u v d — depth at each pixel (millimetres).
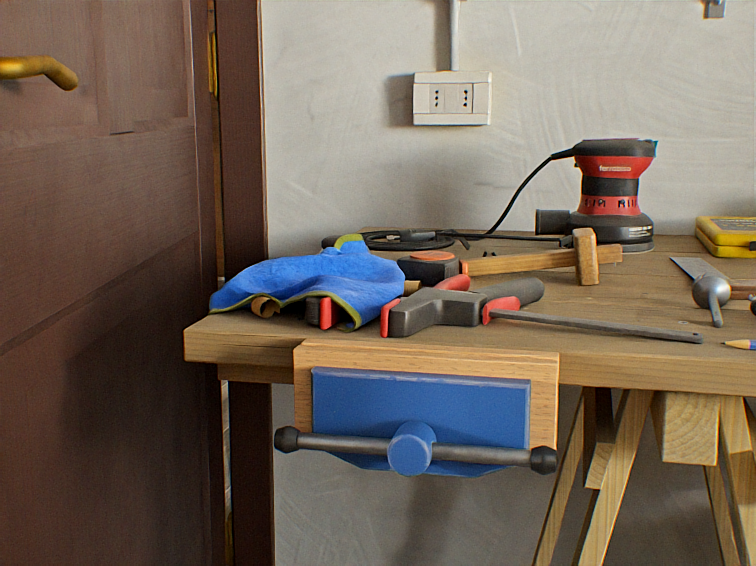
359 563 1662
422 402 734
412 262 998
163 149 1258
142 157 1163
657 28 1392
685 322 859
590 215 1252
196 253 1466
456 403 728
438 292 863
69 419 934
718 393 748
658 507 1529
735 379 743
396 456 706
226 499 2399
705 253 1239
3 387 799
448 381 727
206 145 1508
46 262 869
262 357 824
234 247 1580
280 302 867
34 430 851
